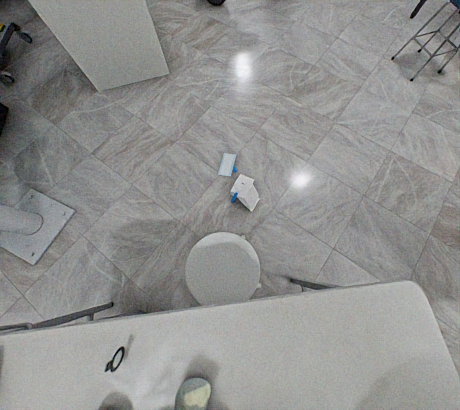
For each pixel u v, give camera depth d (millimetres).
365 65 1627
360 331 359
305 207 1233
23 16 1902
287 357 347
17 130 1459
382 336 356
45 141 1423
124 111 1503
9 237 1183
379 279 1092
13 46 1763
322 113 1472
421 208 1221
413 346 350
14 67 1676
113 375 342
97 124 1467
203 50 1712
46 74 1643
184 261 1137
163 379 339
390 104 1490
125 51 1380
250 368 343
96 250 1164
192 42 1748
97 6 1135
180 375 341
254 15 1859
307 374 339
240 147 1384
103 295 1084
